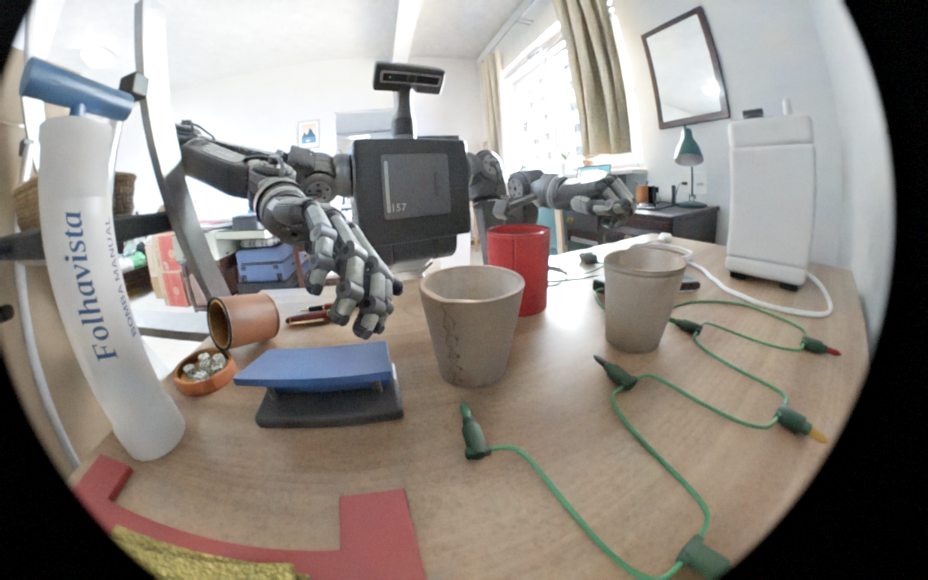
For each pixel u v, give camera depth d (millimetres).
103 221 69
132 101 90
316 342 237
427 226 589
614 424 106
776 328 104
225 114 2887
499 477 91
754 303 153
